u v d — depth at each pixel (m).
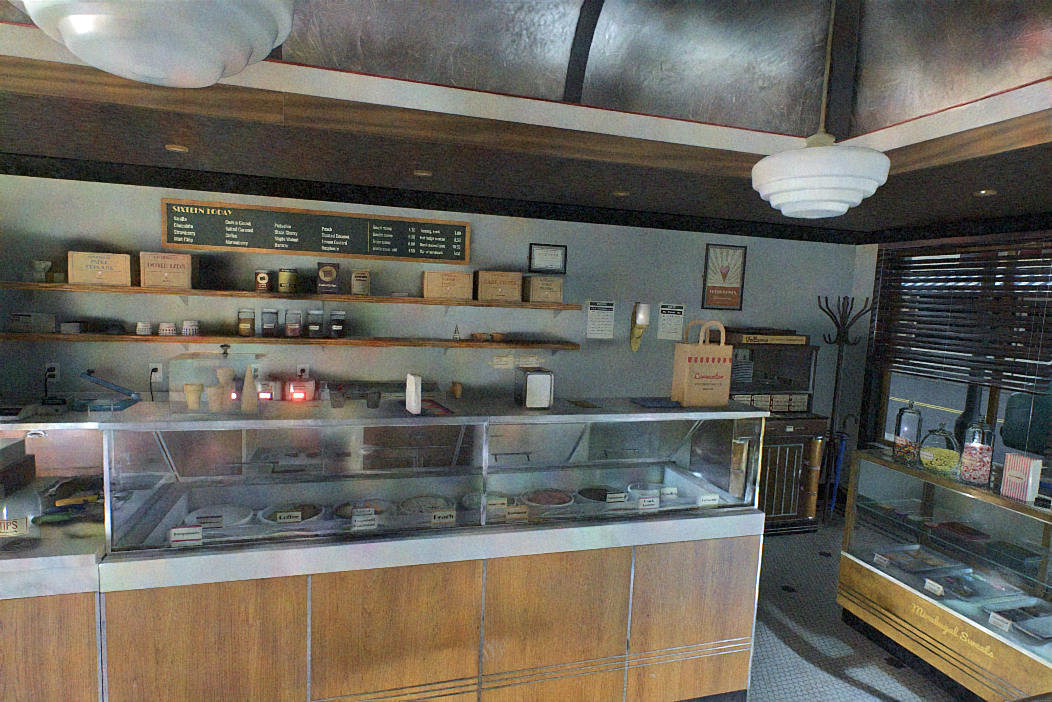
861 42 2.729
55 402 3.247
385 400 2.146
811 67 2.865
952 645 2.530
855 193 2.054
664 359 4.522
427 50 2.461
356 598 1.874
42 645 1.638
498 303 3.850
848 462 4.961
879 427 4.792
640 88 2.745
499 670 2.045
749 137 2.887
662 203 3.817
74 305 3.395
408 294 3.922
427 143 2.530
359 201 3.747
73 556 1.618
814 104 3.002
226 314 3.625
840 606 3.292
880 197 3.292
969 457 2.548
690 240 4.471
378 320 3.886
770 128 2.997
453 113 2.477
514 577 2.021
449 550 1.941
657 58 2.688
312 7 2.284
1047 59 2.165
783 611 3.211
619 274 4.337
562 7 2.452
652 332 4.467
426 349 3.997
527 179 3.221
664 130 2.756
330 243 3.735
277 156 2.917
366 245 3.798
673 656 2.246
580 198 3.763
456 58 2.500
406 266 3.898
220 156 2.975
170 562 1.705
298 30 2.315
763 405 4.292
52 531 1.760
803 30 2.697
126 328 3.482
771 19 2.628
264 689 1.824
